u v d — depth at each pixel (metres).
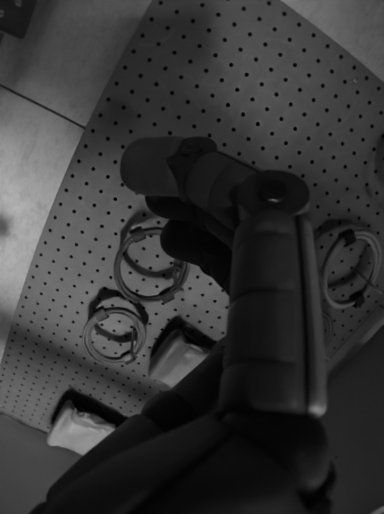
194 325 0.527
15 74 0.384
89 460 0.056
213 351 0.088
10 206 0.467
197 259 0.090
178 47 0.354
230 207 0.052
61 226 0.457
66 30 0.361
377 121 0.383
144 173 0.065
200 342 0.542
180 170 0.060
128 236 0.463
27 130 0.418
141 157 0.065
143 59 0.361
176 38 0.350
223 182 0.053
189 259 0.091
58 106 0.405
